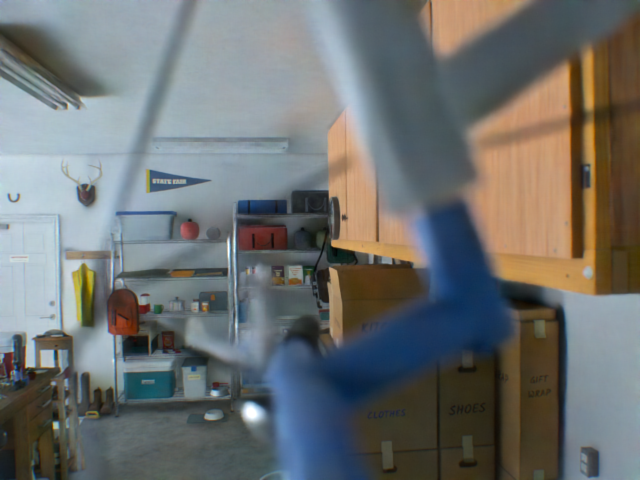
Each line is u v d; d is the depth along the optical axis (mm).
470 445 2523
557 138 1179
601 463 2109
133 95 3490
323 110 4038
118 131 4721
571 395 2316
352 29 204
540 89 1244
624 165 1104
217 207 6183
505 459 2484
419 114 202
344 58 209
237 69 2973
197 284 6169
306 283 5927
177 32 235
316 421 160
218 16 2227
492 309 213
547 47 215
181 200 6136
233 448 4781
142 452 4701
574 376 2294
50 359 6101
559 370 2409
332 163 4472
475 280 212
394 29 202
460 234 211
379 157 211
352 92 211
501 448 2525
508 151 1410
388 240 2678
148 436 5076
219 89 3388
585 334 2214
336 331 2643
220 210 6187
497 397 2561
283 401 193
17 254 6045
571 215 1134
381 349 210
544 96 1228
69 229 5998
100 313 203
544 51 215
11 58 2458
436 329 211
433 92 205
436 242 213
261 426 312
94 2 2056
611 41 1097
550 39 215
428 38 212
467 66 212
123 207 242
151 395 5713
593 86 1095
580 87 1135
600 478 2114
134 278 5615
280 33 2436
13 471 4054
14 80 2818
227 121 4385
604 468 2090
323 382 206
